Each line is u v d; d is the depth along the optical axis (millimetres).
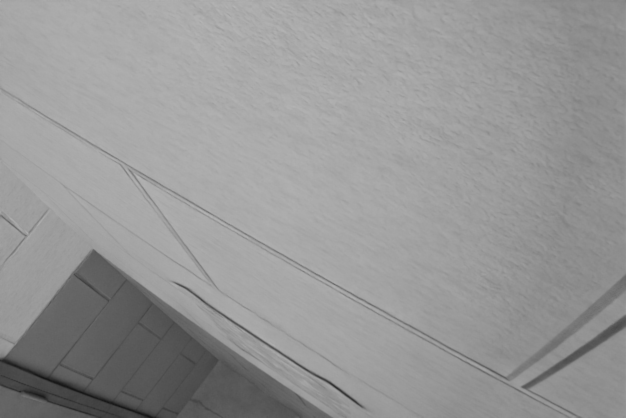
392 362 244
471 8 65
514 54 65
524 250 96
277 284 270
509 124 75
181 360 1807
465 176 93
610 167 64
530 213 86
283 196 166
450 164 94
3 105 404
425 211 113
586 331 99
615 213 69
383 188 119
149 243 473
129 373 1563
